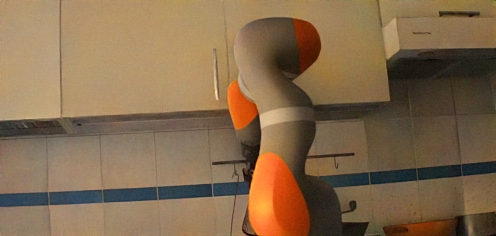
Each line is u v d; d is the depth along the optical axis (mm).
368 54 2237
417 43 2130
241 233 2395
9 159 2325
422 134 2568
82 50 2101
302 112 1565
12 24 2083
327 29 2233
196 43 2158
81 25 2116
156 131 2424
